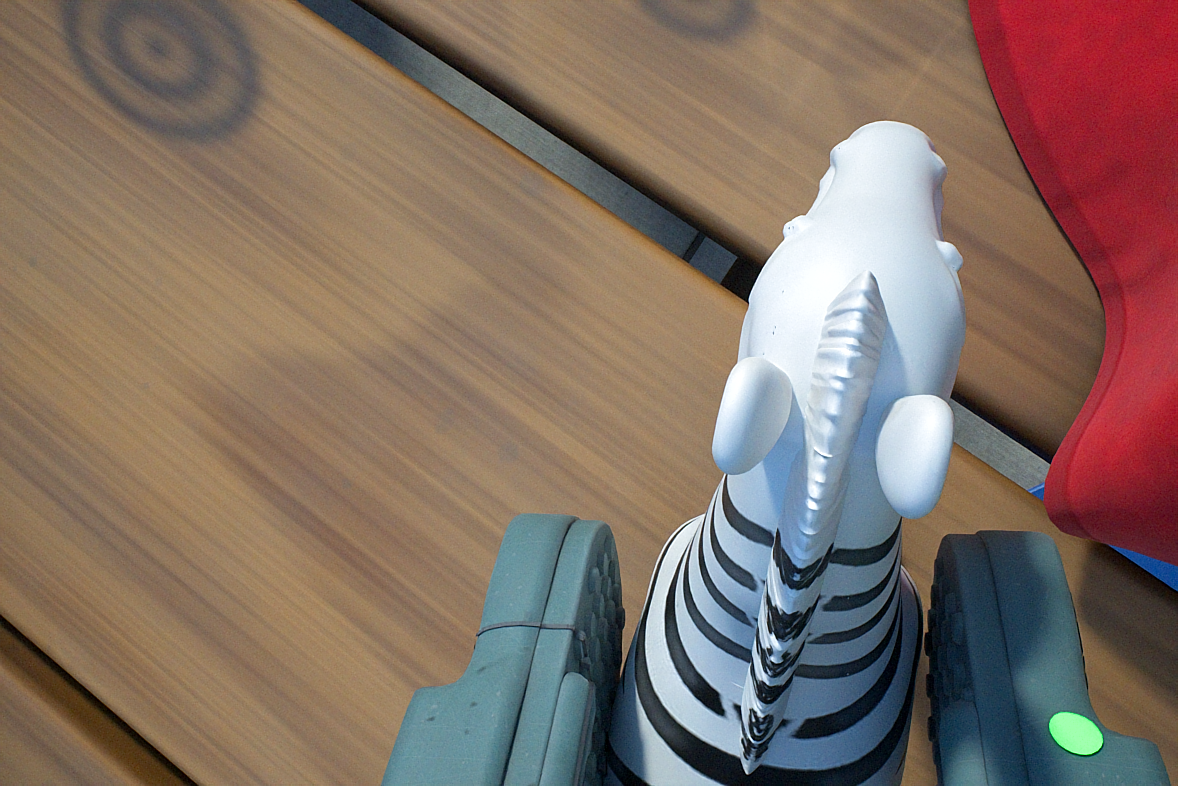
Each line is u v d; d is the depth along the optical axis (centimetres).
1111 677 16.7
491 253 18.9
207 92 20.1
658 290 18.2
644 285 18.2
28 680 21.5
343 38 19.6
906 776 17.4
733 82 17.8
